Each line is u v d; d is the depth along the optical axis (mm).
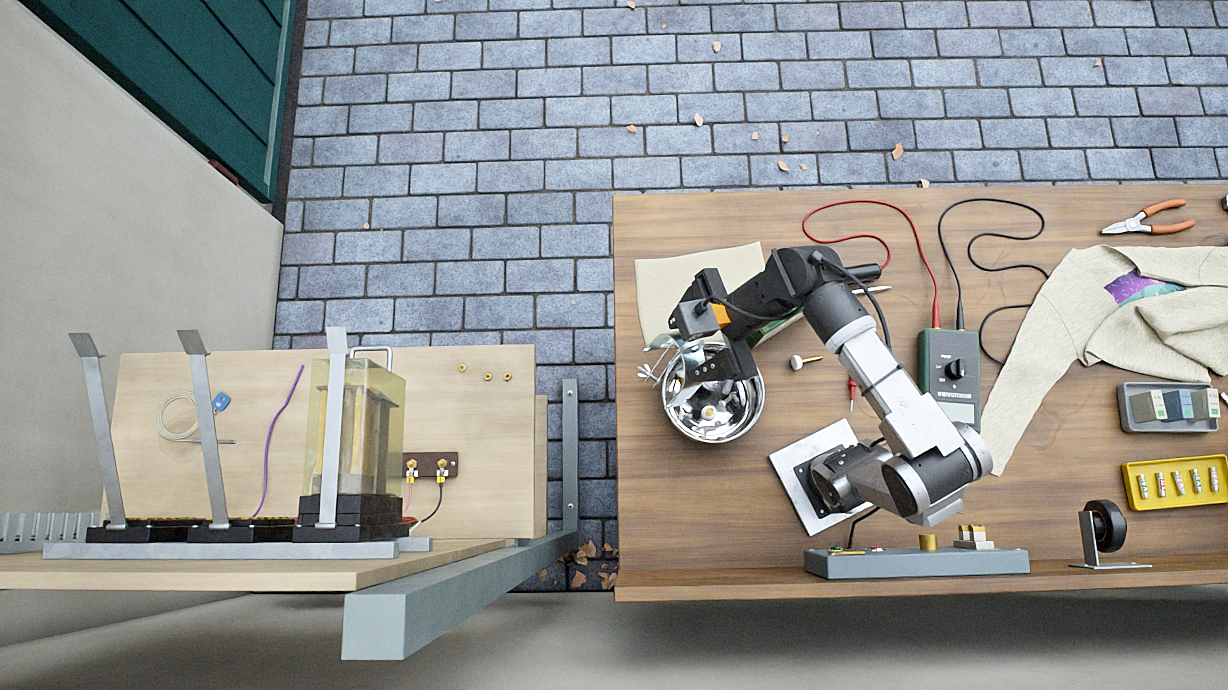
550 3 2293
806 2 2273
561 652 1088
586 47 2249
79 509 1307
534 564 1053
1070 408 1166
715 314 862
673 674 930
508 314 2061
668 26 2258
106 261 1395
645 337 1210
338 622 1407
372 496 660
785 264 794
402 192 2154
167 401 1105
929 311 1209
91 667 982
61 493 1265
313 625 1370
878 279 1224
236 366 1115
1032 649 1014
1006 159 2129
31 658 1037
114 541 623
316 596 1850
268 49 2098
